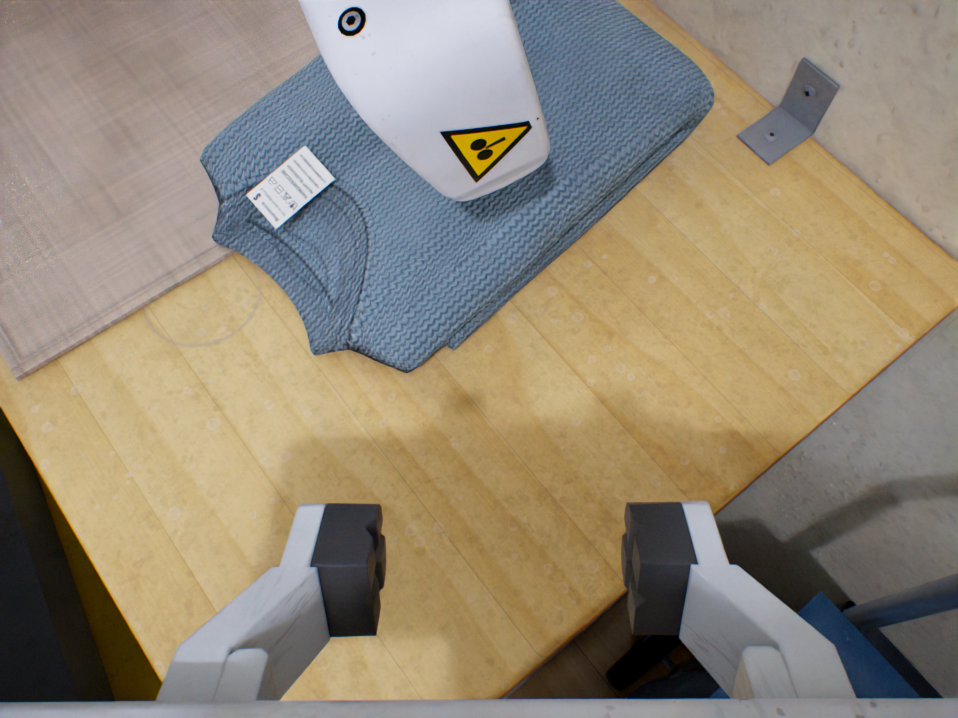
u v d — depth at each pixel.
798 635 0.120
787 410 0.364
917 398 0.485
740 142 0.426
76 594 0.959
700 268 0.394
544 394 0.366
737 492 0.350
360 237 0.366
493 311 0.373
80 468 0.349
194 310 0.381
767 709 0.102
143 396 0.363
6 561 0.885
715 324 0.381
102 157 0.411
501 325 0.380
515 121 0.239
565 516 0.343
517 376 0.369
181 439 0.355
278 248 0.384
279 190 0.368
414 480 0.349
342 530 0.141
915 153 0.385
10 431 1.010
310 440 0.355
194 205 0.400
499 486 0.348
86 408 0.360
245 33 0.446
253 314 0.380
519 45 0.218
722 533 0.858
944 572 0.568
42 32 0.444
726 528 0.841
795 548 0.737
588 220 0.391
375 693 0.314
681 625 0.141
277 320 0.379
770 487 0.707
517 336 0.377
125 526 0.339
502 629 0.324
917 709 0.102
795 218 0.406
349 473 0.349
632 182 0.402
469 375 0.369
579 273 0.392
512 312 0.383
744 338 0.379
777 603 0.126
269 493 0.345
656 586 0.137
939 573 0.573
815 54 0.399
